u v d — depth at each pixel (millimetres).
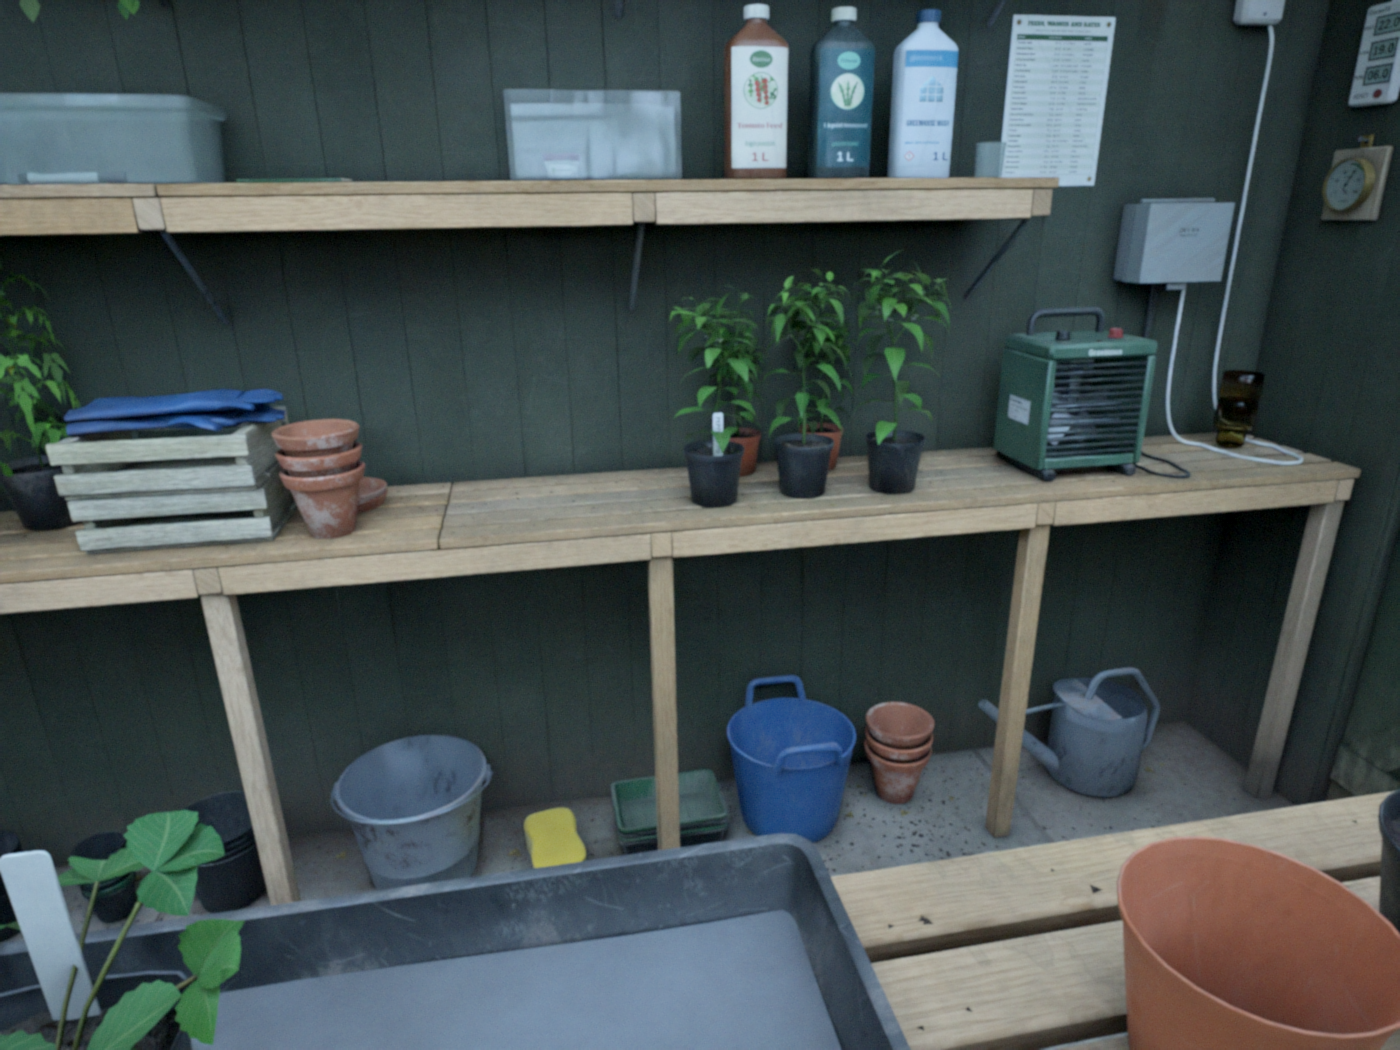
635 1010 431
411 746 1868
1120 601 2134
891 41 1611
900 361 1507
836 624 2004
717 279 1695
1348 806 579
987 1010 435
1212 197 1832
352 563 1407
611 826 1935
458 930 460
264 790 1520
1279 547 1961
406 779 1875
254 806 1527
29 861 315
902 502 1569
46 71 1389
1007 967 460
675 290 1687
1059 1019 430
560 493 1647
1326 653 1863
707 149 1613
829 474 1740
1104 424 1781
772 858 487
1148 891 419
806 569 1942
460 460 1717
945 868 529
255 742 1488
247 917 440
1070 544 2052
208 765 1828
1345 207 1712
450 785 1888
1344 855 535
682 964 456
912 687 2102
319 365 1610
